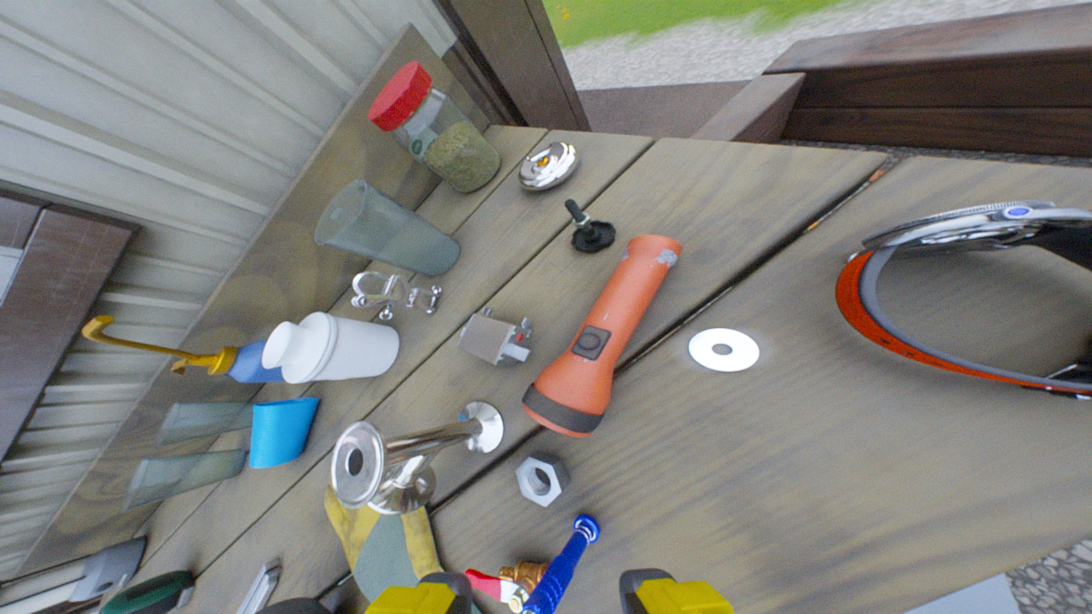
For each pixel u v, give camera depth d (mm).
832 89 721
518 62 355
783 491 118
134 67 227
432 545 194
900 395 110
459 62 338
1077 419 89
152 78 236
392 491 160
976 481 94
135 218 291
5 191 235
